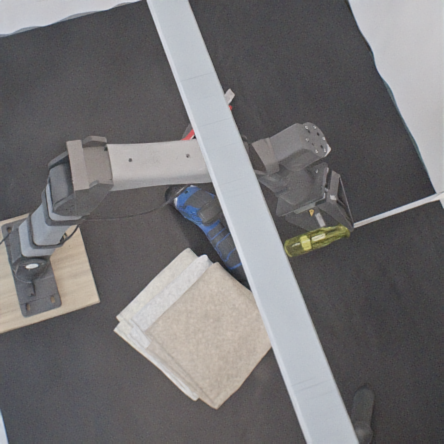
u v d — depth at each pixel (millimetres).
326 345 1561
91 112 1758
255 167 1349
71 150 1238
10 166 1703
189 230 1652
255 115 1763
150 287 1581
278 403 1514
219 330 1524
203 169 1276
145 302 1565
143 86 1787
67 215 1298
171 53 795
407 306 1595
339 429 653
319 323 1578
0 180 1689
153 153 1269
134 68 1805
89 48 1825
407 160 1725
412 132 1745
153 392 1519
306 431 652
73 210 1284
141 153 1263
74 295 1580
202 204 1500
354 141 1741
